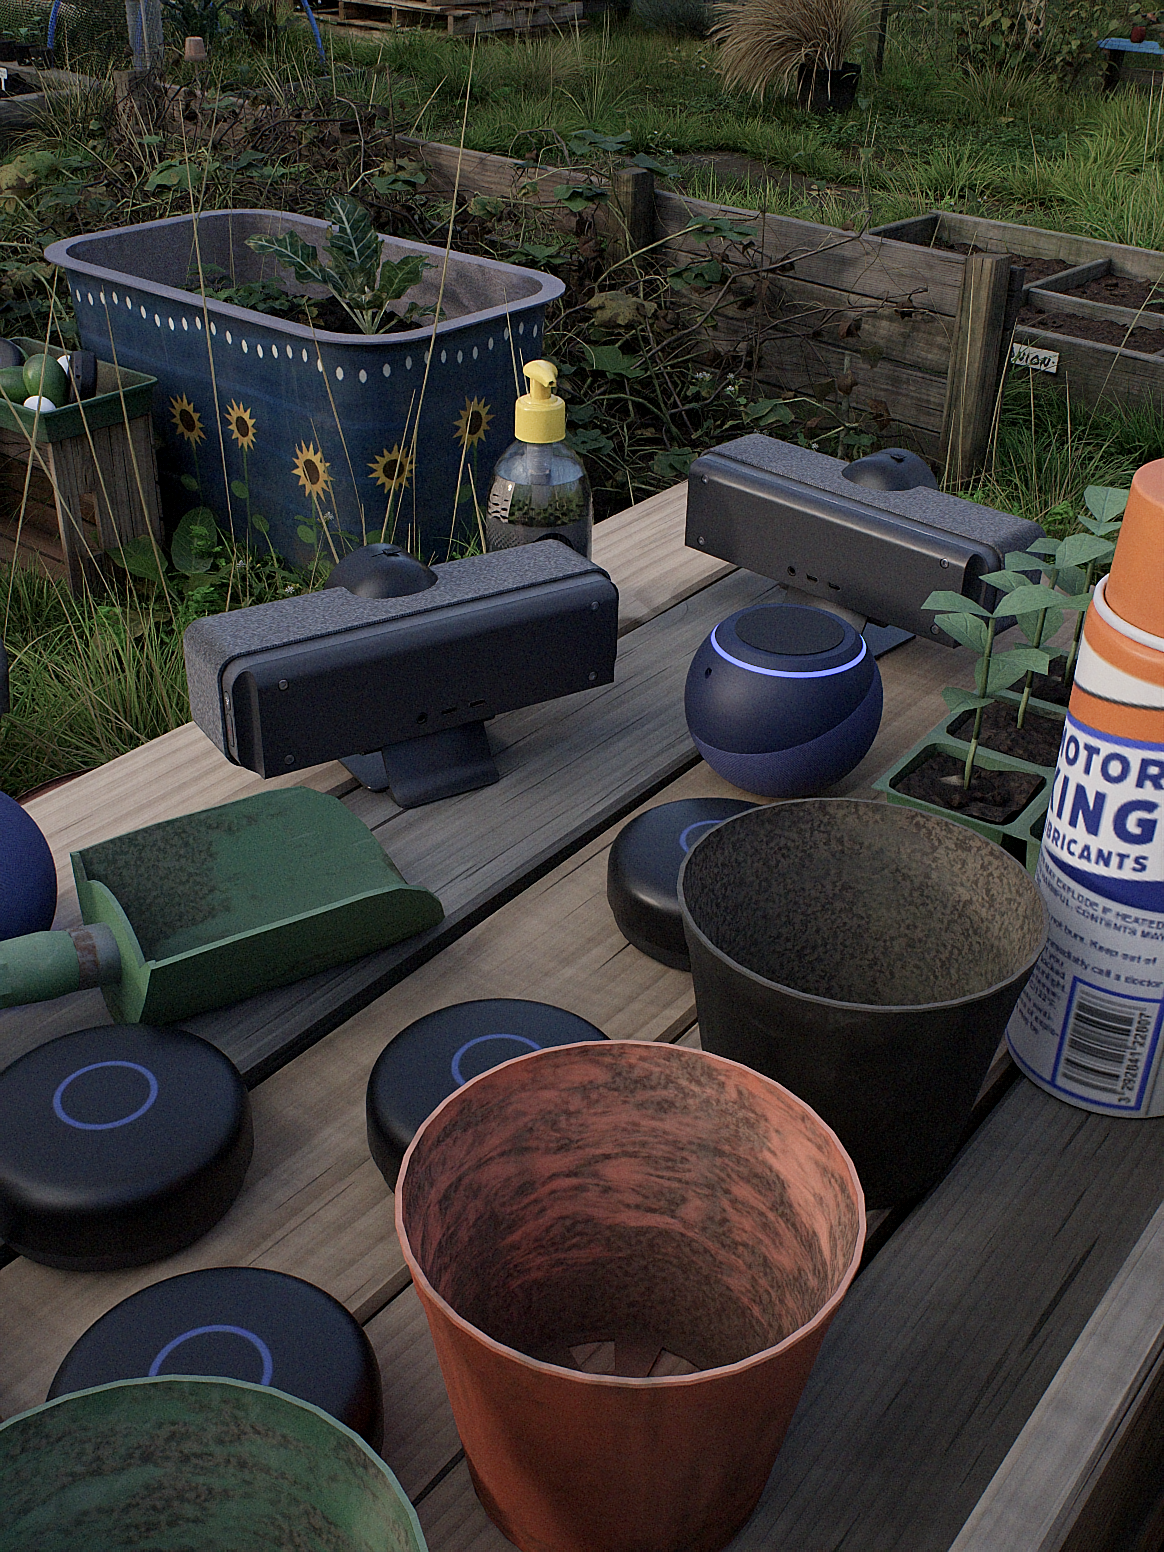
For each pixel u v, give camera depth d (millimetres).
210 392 2792
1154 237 5063
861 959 670
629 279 3672
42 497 3119
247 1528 422
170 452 2946
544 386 957
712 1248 536
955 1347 559
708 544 1028
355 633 802
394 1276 583
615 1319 559
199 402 2824
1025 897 605
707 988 584
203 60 6577
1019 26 7481
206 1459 415
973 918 633
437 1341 458
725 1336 541
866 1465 520
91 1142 574
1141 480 569
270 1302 517
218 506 2922
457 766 862
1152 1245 451
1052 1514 380
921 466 987
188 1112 589
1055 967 643
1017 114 7208
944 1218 610
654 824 761
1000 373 3235
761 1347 526
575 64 7827
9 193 4503
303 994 712
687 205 3619
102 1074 603
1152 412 3617
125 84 4719
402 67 8167
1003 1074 685
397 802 842
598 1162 534
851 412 3510
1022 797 775
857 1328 566
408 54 8219
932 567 915
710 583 1096
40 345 2918
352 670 789
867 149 4898
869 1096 567
